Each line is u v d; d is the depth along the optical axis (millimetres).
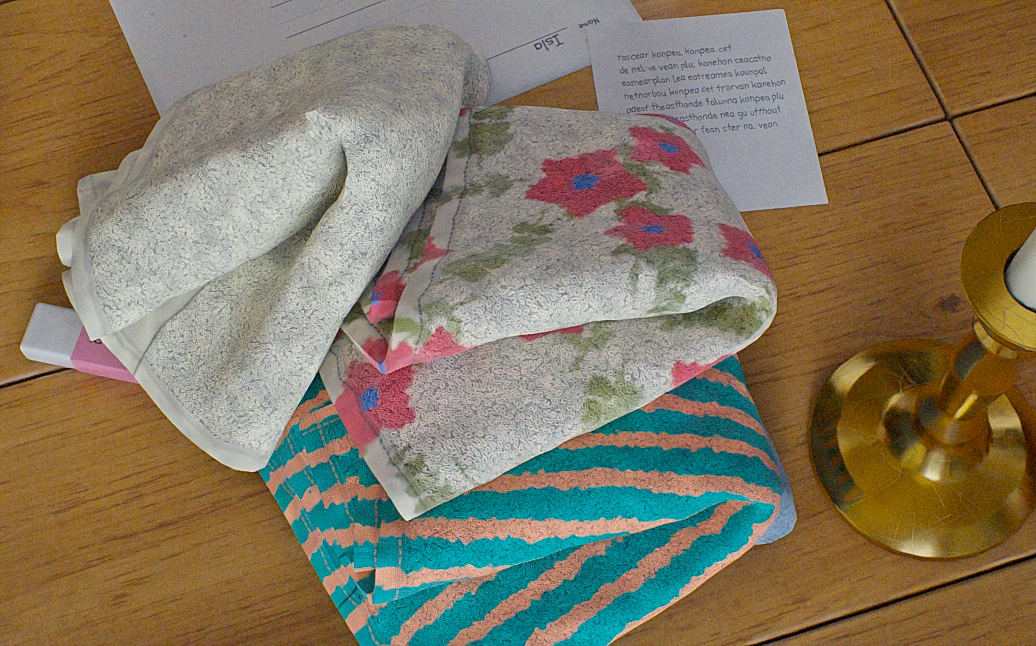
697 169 565
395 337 504
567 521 504
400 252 555
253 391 548
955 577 559
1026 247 434
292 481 549
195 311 578
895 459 561
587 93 656
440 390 519
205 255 564
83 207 630
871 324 604
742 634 550
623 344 519
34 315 600
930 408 538
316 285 540
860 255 618
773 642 550
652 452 512
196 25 676
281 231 562
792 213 628
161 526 572
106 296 571
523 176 568
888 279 613
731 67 660
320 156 538
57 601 560
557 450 518
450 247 541
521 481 512
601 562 517
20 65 668
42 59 669
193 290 581
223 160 552
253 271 579
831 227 624
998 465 562
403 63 589
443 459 506
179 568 565
